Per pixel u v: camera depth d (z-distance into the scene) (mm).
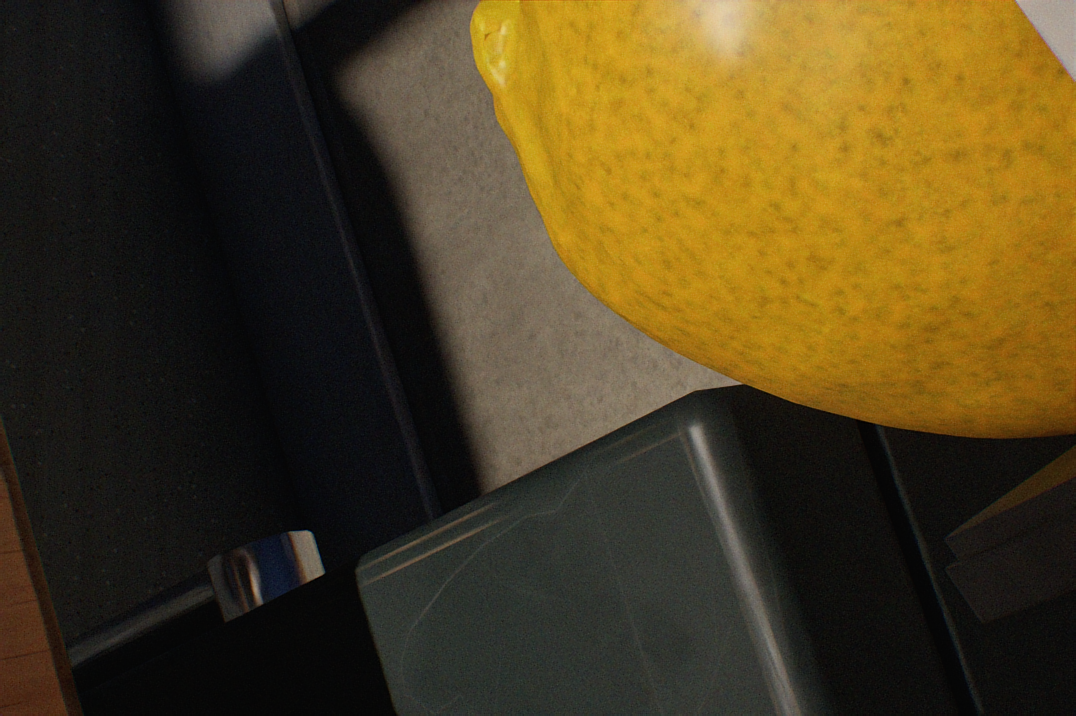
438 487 1213
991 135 167
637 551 274
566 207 188
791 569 264
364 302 1228
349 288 1233
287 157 1260
